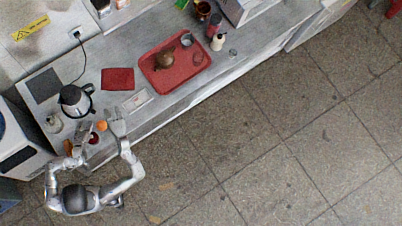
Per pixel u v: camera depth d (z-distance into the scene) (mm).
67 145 2421
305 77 3525
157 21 2645
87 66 2579
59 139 2486
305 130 3433
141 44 2613
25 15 2018
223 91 3491
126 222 3267
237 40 2626
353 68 3546
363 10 3655
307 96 3491
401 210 3312
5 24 1986
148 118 2518
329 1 2747
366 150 3406
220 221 3278
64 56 2591
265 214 3293
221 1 2584
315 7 2678
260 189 3332
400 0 3428
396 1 3467
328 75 3531
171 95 2549
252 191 3328
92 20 2460
